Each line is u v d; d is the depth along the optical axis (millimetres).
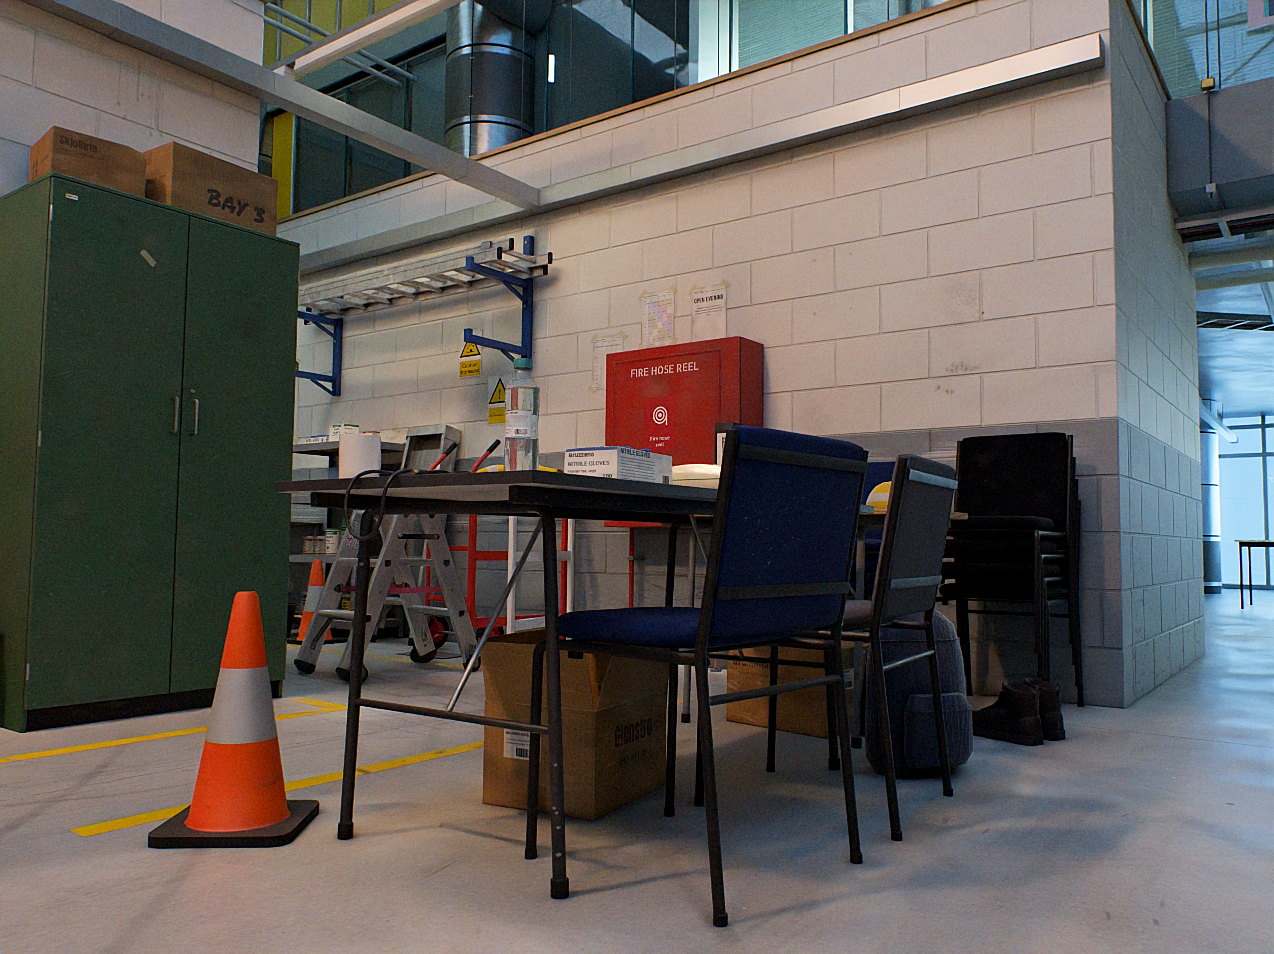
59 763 2638
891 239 4404
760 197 4828
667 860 1881
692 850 1944
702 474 2149
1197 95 4998
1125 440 3914
